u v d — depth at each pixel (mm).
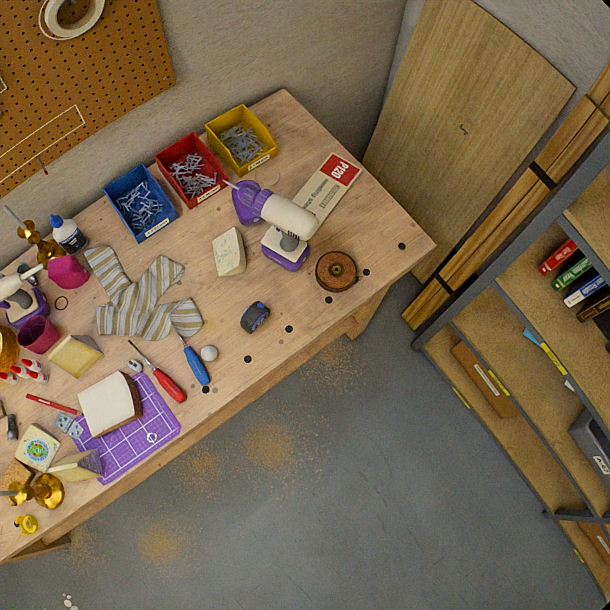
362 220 1244
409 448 1927
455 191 1671
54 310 1160
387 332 2082
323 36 1307
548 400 1492
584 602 1646
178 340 1140
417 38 1398
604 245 837
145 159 1283
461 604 1706
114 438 1061
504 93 1261
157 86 1056
